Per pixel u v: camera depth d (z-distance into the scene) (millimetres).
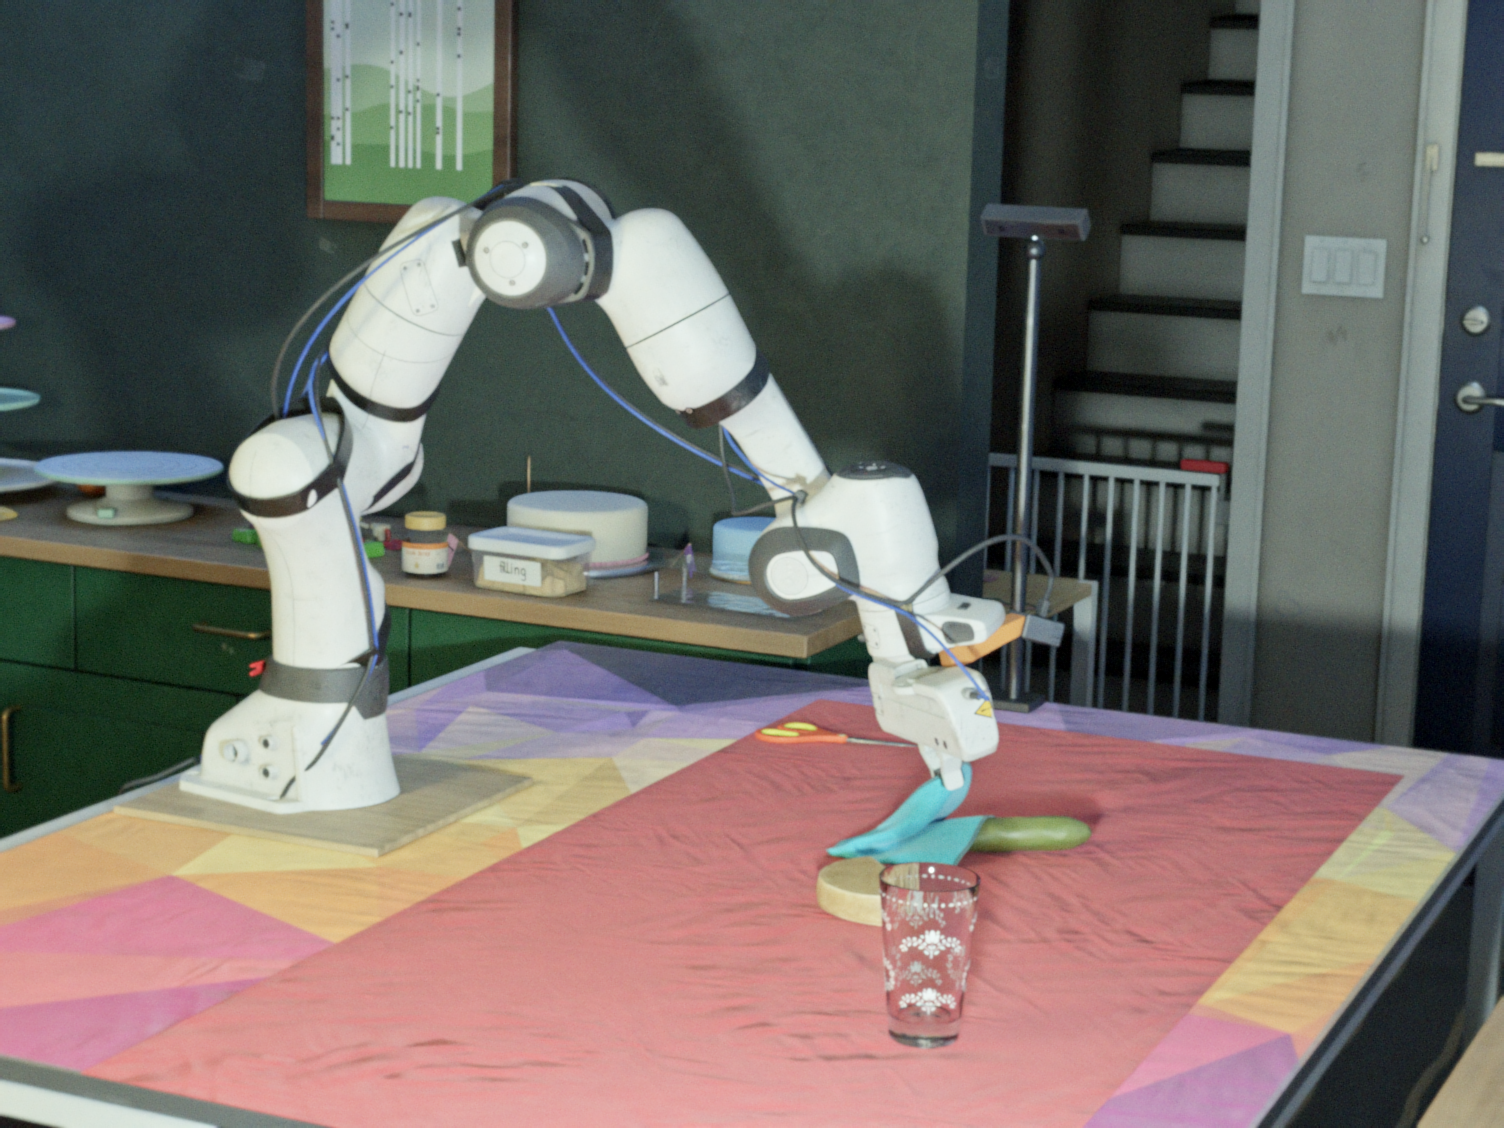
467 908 2491
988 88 3869
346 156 4252
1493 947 3125
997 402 6937
